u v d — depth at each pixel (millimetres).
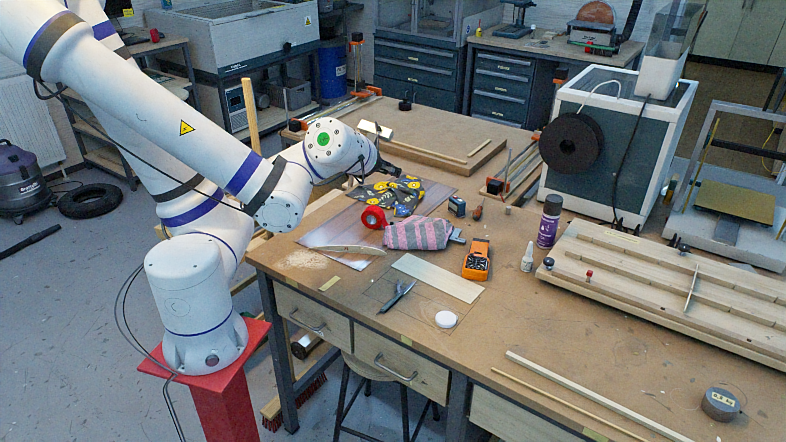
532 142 2164
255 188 979
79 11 954
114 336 2339
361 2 4924
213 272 1083
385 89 4282
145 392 2079
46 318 2434
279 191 979
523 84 3677
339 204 1715
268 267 1425
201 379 1158
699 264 1381
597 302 1312
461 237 1556
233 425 1346
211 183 1203
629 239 1478
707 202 1767
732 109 1550
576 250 1431
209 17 3969
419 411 2012
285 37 3950
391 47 4059
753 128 4504
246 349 1235
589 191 1788
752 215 1697
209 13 3849
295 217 999
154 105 904
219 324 1148
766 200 1782
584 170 1691
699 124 4573
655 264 1379
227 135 973
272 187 980
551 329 1229
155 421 1965
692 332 1176
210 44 3449
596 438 1003
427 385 1294
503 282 1377
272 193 976
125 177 3434
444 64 3857
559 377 1092
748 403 1054
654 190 1661
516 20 3836
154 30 3251
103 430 1931
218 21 3409
